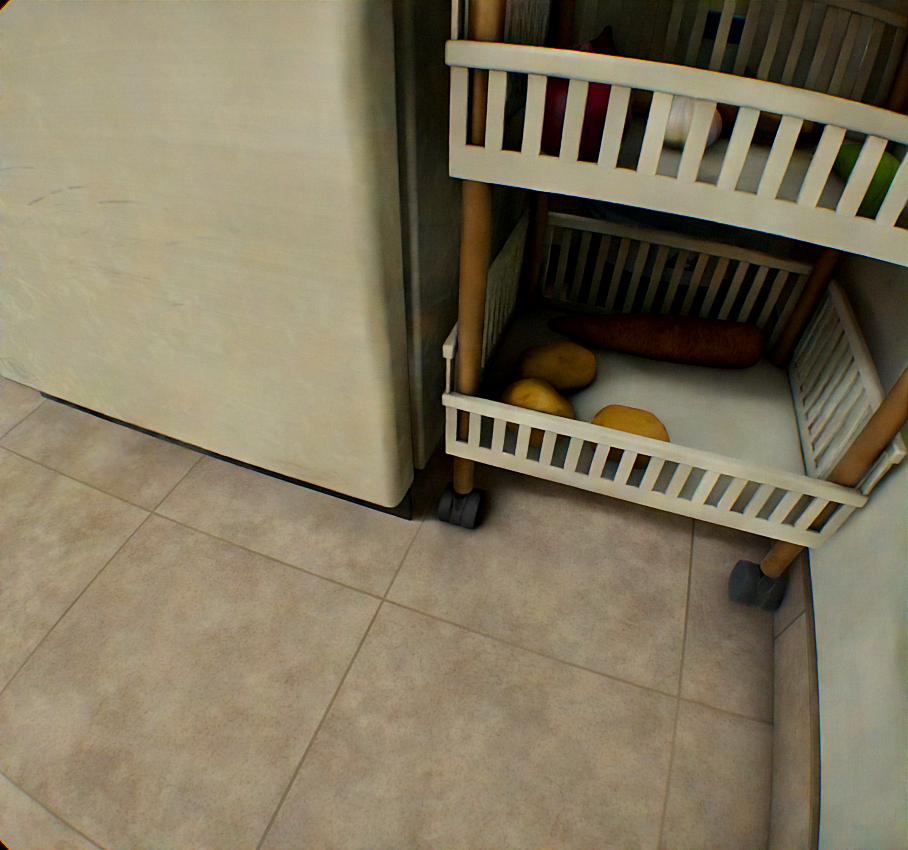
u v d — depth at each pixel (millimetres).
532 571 580
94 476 648
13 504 609
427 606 547
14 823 366
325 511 627
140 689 469
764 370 643
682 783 433
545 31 482
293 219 338
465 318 421
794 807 379
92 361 540
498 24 281
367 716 468
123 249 409
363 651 511
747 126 270
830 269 552
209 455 660
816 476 500
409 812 413
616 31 733
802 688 437
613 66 269
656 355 626
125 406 579
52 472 648
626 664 510
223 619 526
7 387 762
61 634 499
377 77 279
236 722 456
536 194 602
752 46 686
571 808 419
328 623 529
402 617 537
